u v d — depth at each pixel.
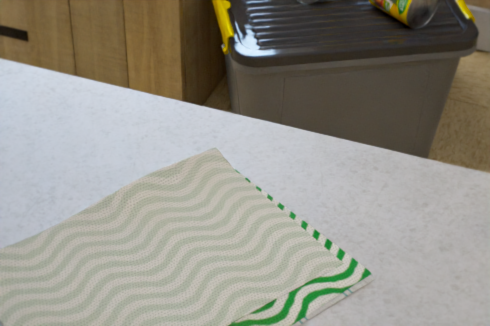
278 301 0.740
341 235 0.801
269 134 0.901
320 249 0.781
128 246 0.781
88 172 0.856
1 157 0.870
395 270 0.772
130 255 0.773
